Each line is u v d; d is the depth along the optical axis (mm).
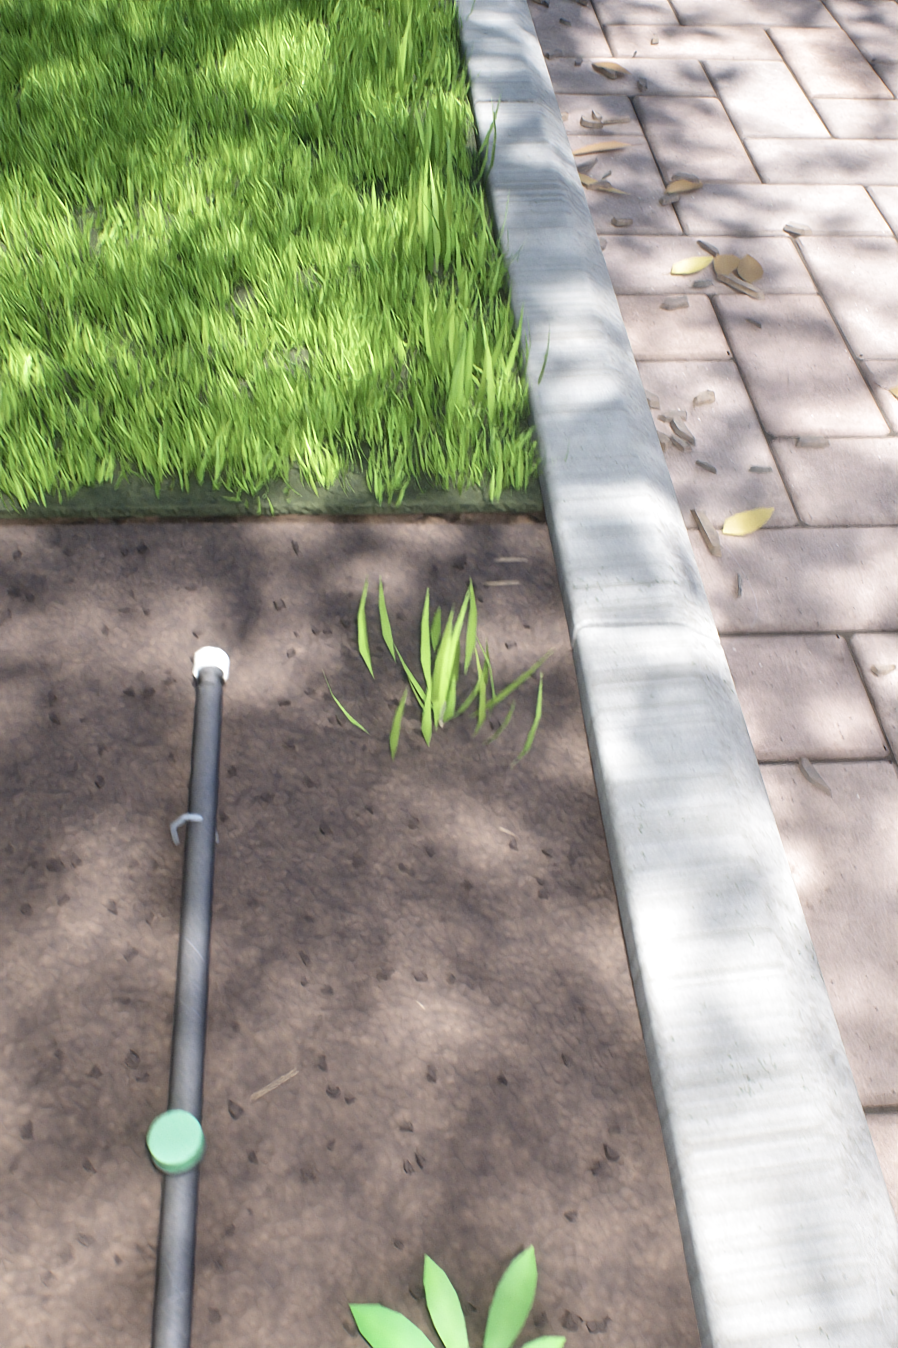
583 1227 530
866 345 1111
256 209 1101
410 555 819
